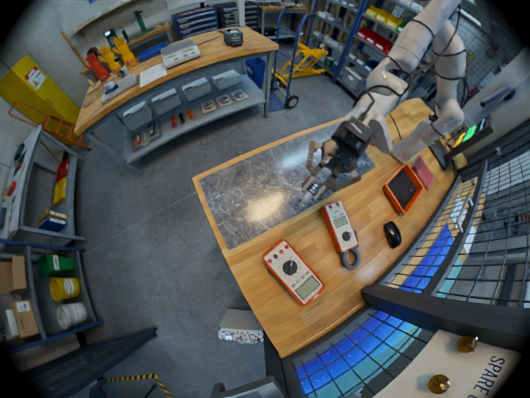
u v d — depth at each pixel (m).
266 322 0.379
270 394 0.192
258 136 1.722
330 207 0.463
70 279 0.895
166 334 1.031
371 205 0.503
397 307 0.254
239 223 0.467
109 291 1.096
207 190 0.496
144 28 1.289
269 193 0.500
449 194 0.509
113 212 1.373
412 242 0.454
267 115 1.792
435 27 0.115
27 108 0.688
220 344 1.046
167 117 1.455
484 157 0.399
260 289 0.410
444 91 0.268
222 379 0.914
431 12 0.097
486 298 0.095
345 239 0.417
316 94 2.037
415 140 0.455
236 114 1.828
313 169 0.293
